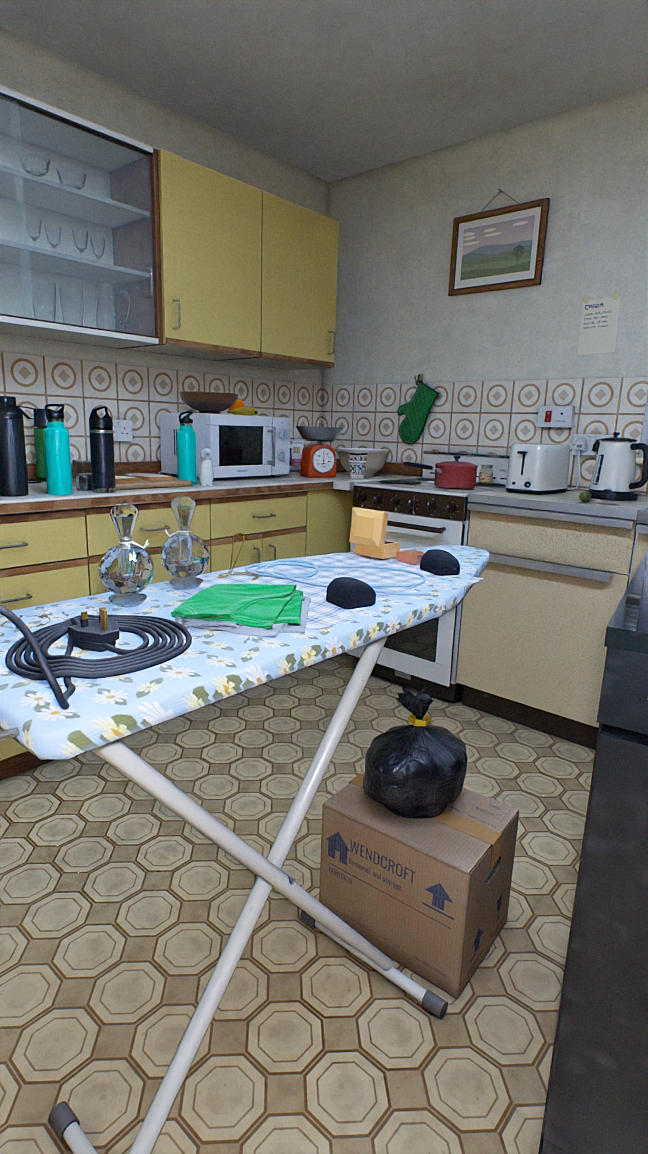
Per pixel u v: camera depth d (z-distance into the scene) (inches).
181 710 23.69
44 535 74.75
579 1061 32.50
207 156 108.01
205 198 94.83
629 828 29.05
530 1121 41.69
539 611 90.18
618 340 98.69
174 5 76.79
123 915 57.92
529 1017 49.07
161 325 93.82
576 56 84.65
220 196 96.74
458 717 100.02
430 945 51.09
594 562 84.05
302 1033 47.20
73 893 60.43
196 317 97.26
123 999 49.54
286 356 112.72
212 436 99.02
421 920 51.21
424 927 51.14
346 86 93.65
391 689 110.00
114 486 80.87
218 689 24.88
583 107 97.07
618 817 29.22
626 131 93.77
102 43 84.95
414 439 124.40
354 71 89.67
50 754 20.30
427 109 99.62
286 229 107.70
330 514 113.74
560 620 88.34
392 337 125.74
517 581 91.72
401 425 125.77
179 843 68.04
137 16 79.08
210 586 35.47
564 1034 32.67
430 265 117.93
